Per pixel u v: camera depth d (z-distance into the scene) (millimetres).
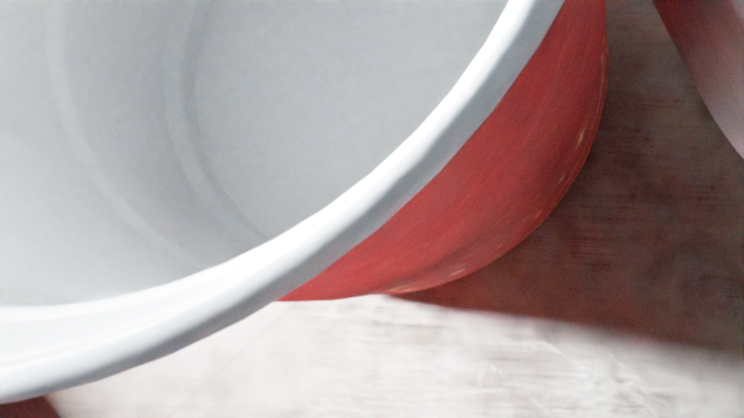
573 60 143
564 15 129
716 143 199
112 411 198
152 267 156
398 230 128
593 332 196
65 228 152
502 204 154
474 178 132
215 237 186
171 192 186
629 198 198
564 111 151
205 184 196
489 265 198
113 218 166
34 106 166
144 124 189
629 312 196
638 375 195
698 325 196
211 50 203
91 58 179
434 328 197
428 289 198
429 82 200
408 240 135
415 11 202
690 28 113
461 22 201
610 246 198
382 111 200
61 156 166
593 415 195
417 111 200
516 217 173
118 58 185
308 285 134
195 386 198
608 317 196
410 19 202
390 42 201
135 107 188
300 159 200
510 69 89
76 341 91
